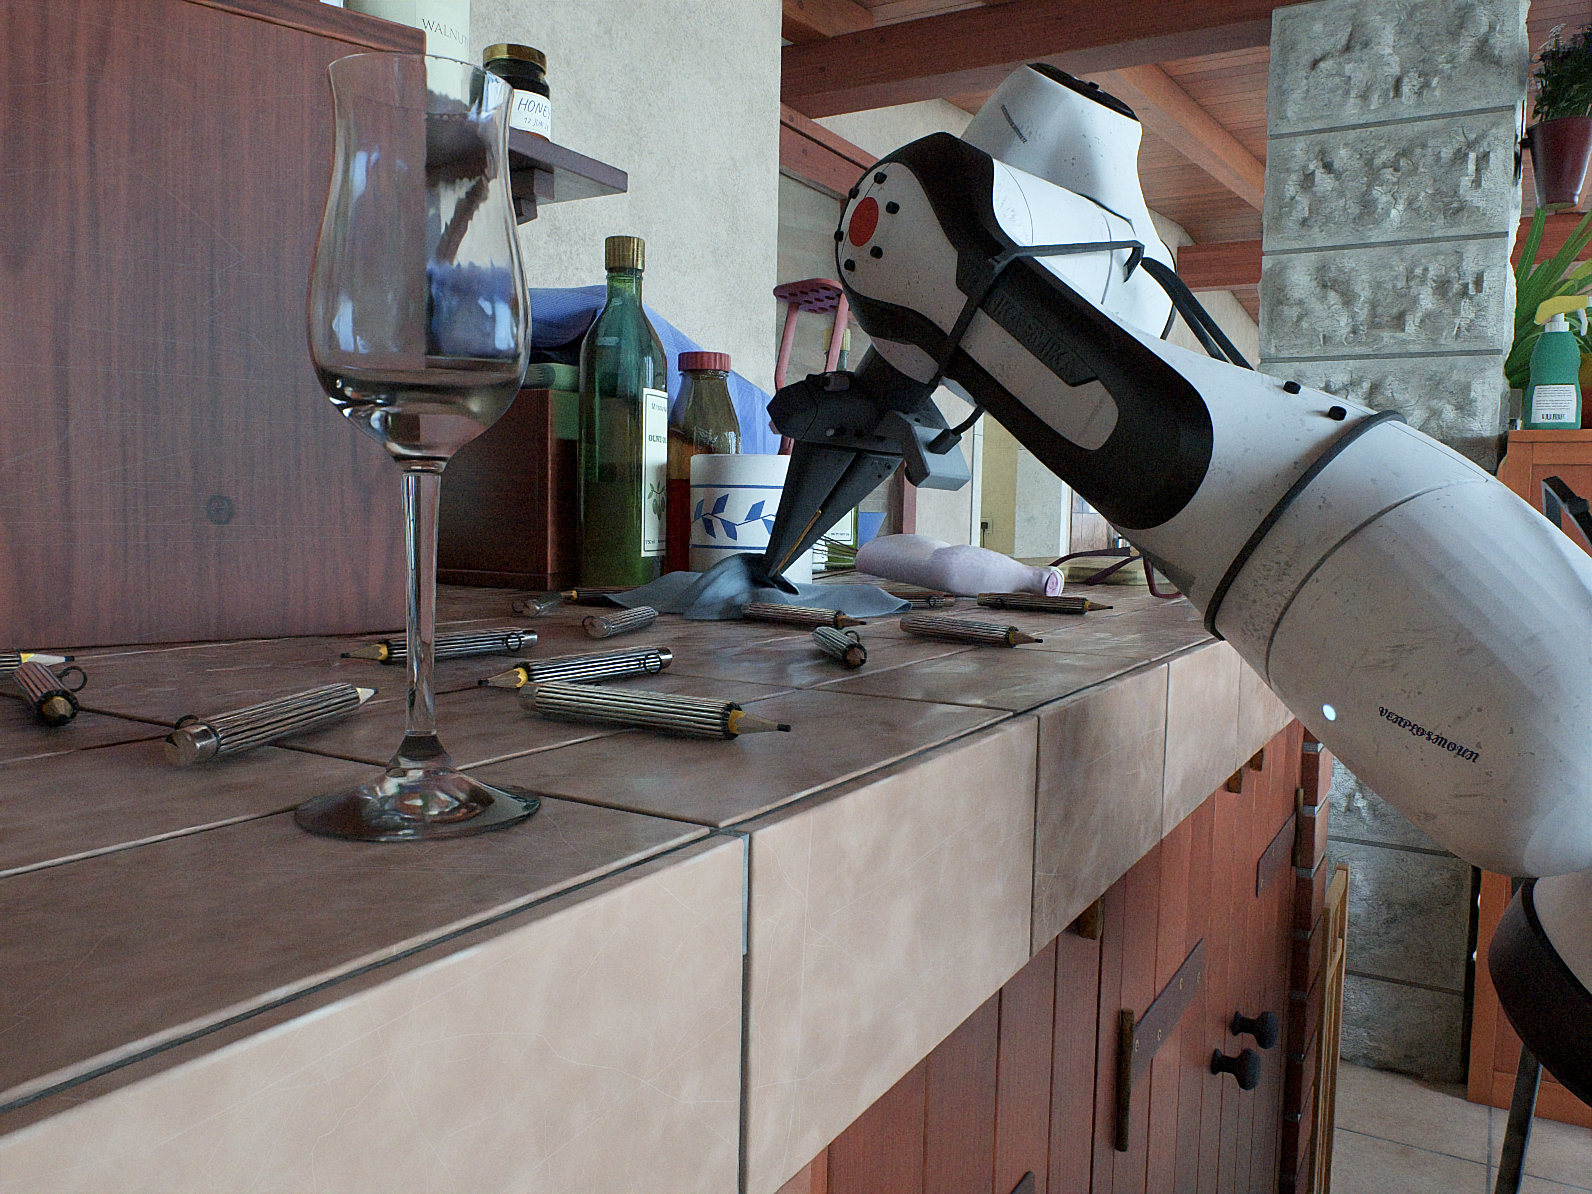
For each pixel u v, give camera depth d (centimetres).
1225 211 647.8
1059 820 47.7
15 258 55.0
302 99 62.6
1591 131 217.0
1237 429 44.0
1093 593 114.4
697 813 29.2
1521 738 35.9
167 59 58.5
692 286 169.7
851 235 57.7
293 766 33.3
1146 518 45.8
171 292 59.3
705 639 67.6
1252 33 255.6
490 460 104.6
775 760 35.6
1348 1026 243.3
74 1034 16.4
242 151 60.9
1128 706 55.8
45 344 56.0
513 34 137.4
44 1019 16.9
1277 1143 141.0
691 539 100.3
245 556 62.3
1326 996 155.1
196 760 32.3
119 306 57.9
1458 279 227.0
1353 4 234.6
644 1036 24.6
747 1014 28.3
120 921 20.9
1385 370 234.7
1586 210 626.4
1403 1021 237.2
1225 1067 102.2
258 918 21.2
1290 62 240.0
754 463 96.5
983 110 65.6
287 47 61.9
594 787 31.7
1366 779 41.6
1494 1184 198.5
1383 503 41.1
